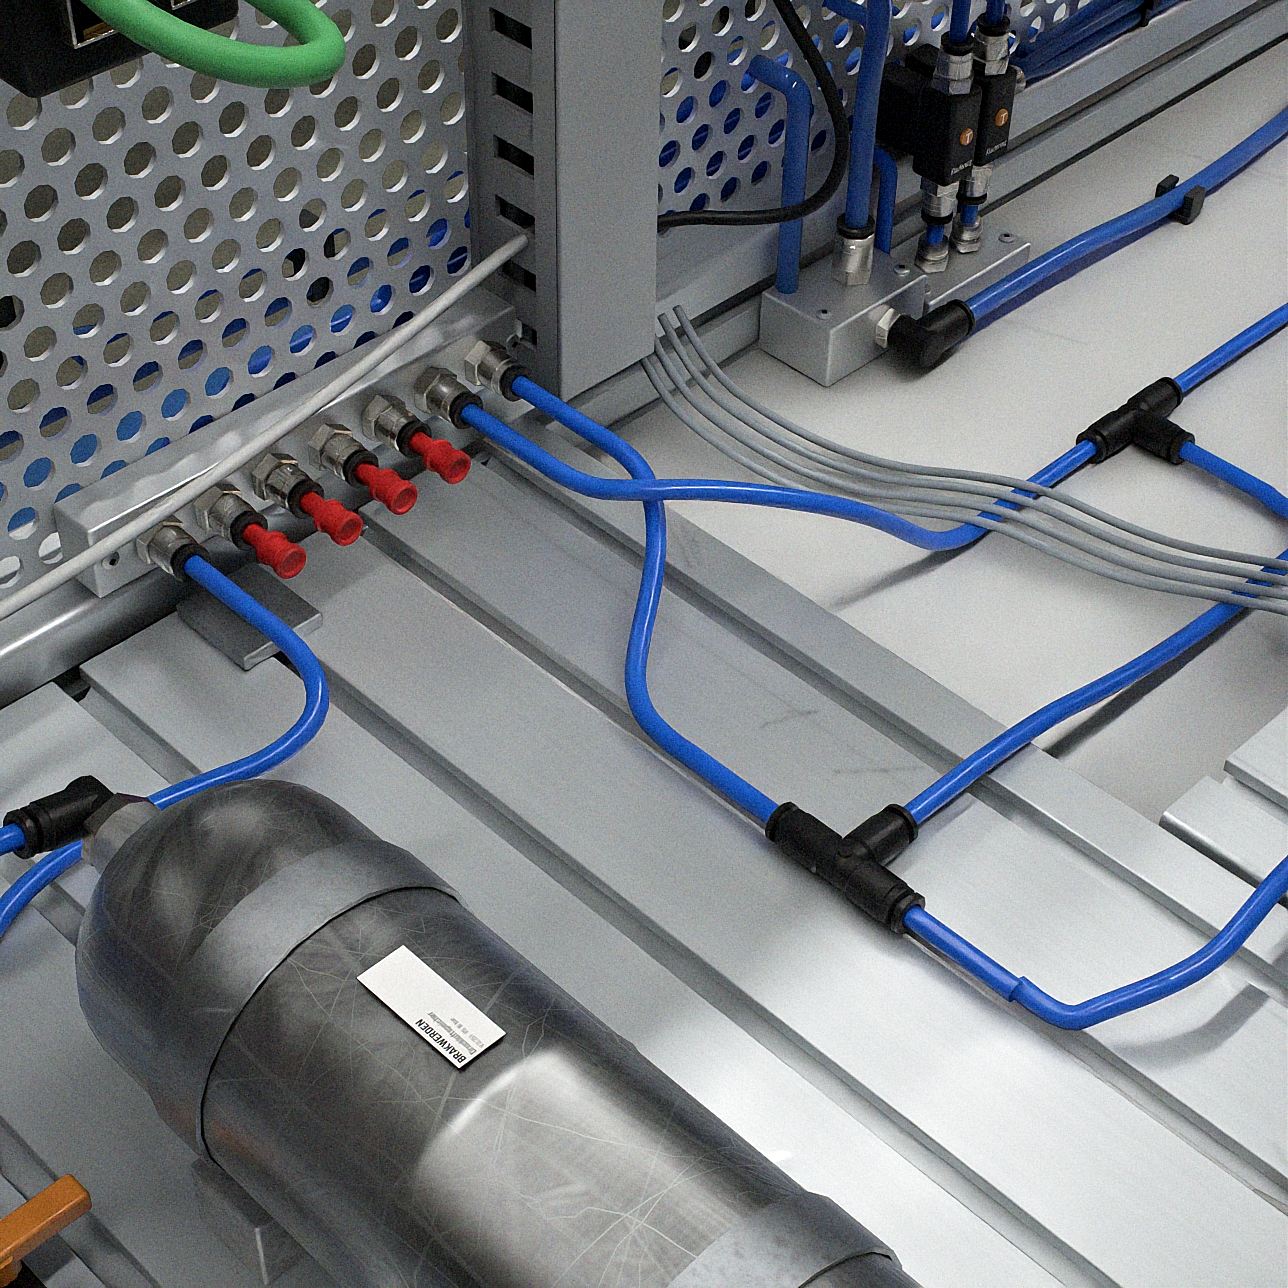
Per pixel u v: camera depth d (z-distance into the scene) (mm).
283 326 670
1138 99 929
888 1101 547
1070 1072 554
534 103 653
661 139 750
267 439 639
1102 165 916
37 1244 488
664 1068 553
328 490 697
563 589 678
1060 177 909
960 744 634
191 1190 526
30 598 594
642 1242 410
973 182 829
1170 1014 567
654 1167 421
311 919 460
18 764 623
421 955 457
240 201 2552
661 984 571
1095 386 809
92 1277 509
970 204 836
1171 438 771
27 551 642
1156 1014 567
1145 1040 561
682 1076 551
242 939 460
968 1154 536
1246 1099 549
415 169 676
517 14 643
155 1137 536
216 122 614
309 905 463
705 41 741
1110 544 746
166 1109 472
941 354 821
